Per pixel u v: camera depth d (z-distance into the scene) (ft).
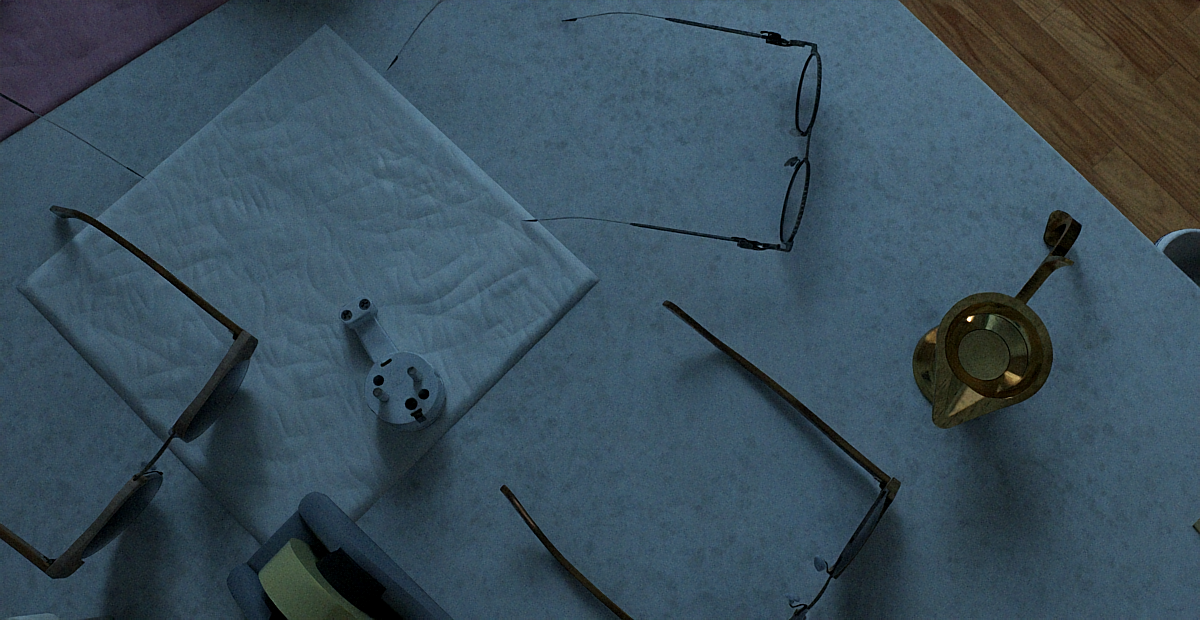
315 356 1.723
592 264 1.780
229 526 1.651
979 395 1.584
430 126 1.834
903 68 1.894
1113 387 1.755
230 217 1.780
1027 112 4.565
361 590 1.467
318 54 1.862
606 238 1.793
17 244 1.757
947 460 1.714
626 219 1.803
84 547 1.490
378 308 1.748
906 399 1.738
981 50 4.635
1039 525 1.692
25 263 1.749
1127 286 1.801
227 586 1.627
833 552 1.671
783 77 1.882
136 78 1.840
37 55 1.844
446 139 1.829
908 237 1.811
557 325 1.751
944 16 4.673
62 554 1.484
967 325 1.642
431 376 1.633
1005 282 1.796
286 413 1.698
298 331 1.733
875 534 1.680
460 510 1.668
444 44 1.877
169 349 1.718
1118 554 1.684
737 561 1.662
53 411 1.688
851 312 1.773
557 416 1.712
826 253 1.799
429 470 1.683
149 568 1.630
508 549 1.655
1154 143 4.547
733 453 1.706
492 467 1.687
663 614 1.638
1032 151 1.860
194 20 1.872
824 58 1.894
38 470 1.663
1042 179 1.847
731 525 1.676
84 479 1.662
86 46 1.852
